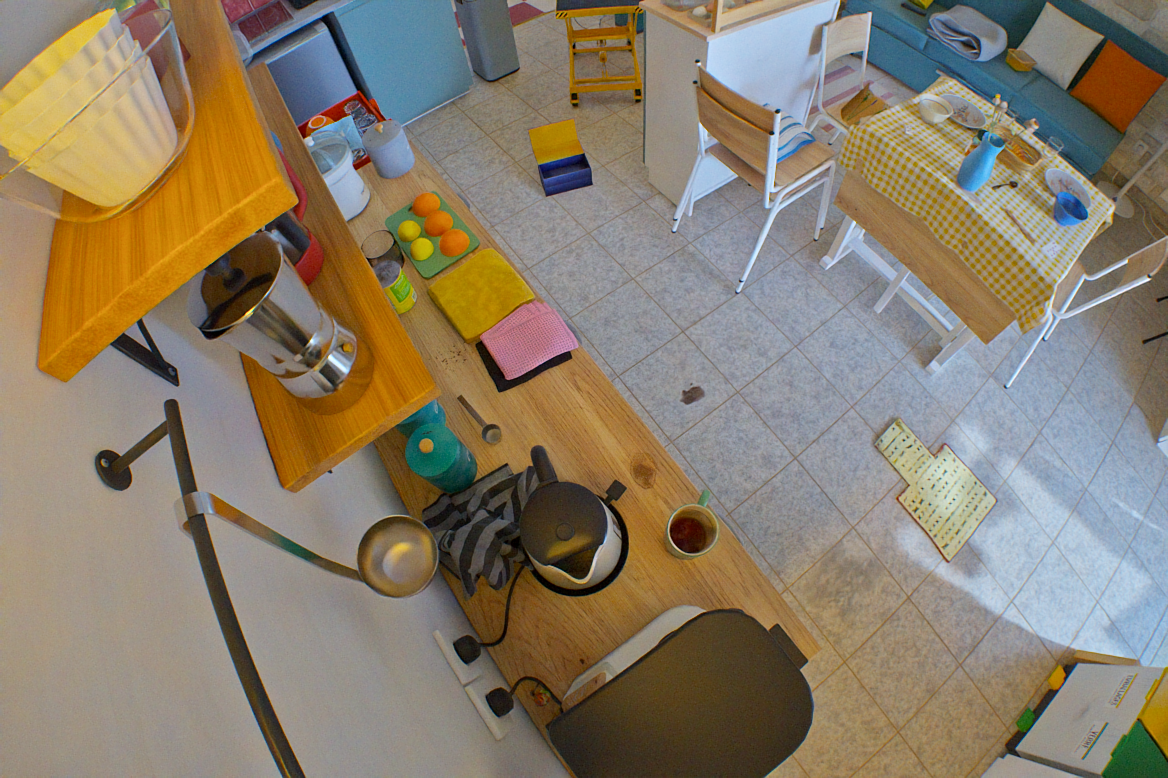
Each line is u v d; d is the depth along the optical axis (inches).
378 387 20.41
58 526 7.38
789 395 72.70
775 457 68.97
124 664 7.10
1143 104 64.76
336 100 91.99
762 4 56.83
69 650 6.09
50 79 6.74
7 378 7.63
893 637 55.93
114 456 10.01
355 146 65.49
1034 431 64.45
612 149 99.43
